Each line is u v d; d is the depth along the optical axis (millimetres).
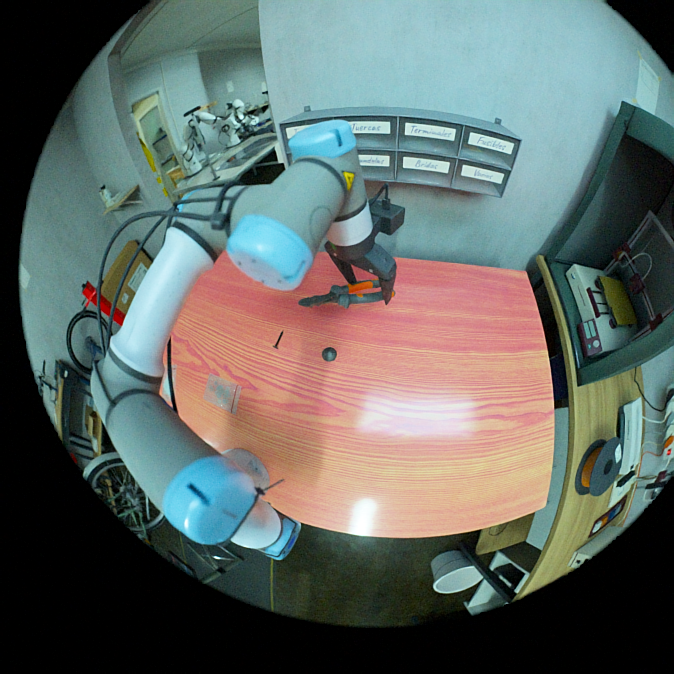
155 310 99
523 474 224
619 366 229
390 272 294
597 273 532
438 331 461
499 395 357
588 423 278
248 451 273
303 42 273
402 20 219
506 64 256
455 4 148
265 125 2485
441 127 347
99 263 733
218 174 1428
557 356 766
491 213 650
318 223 139
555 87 246
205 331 444
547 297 981
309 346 440
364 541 443
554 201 535
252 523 63
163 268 109
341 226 225
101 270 67
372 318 485
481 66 286
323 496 232
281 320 478
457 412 345
